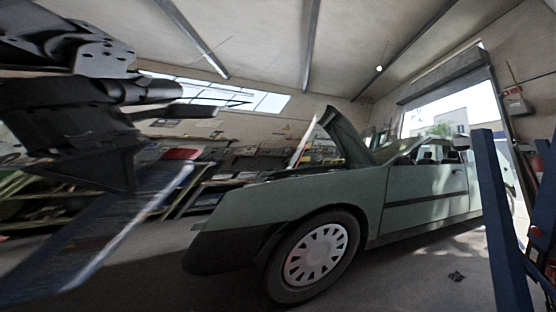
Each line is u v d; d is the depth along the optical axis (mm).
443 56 4119
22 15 155
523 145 933
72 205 2044
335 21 3115
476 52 2618
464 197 1918
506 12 2892
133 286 1045
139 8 2876
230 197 987
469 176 2135
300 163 3495
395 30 3323
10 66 168
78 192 1876
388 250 1475
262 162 3191
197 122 2966
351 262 1303
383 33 3406
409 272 1195
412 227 1466
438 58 4245
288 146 3540
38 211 1774
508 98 2125
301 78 5391
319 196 1184
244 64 4599
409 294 1002
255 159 3156
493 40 2860
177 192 2505
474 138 574
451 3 2561
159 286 1047
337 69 4819
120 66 207
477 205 1986
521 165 1641
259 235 946
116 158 188
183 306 910
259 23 3178
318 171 2357
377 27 3250
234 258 871
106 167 183
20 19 155
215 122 3090
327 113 2005
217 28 3311
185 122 2887
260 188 1057
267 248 1491
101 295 976
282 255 967
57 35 171
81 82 192
